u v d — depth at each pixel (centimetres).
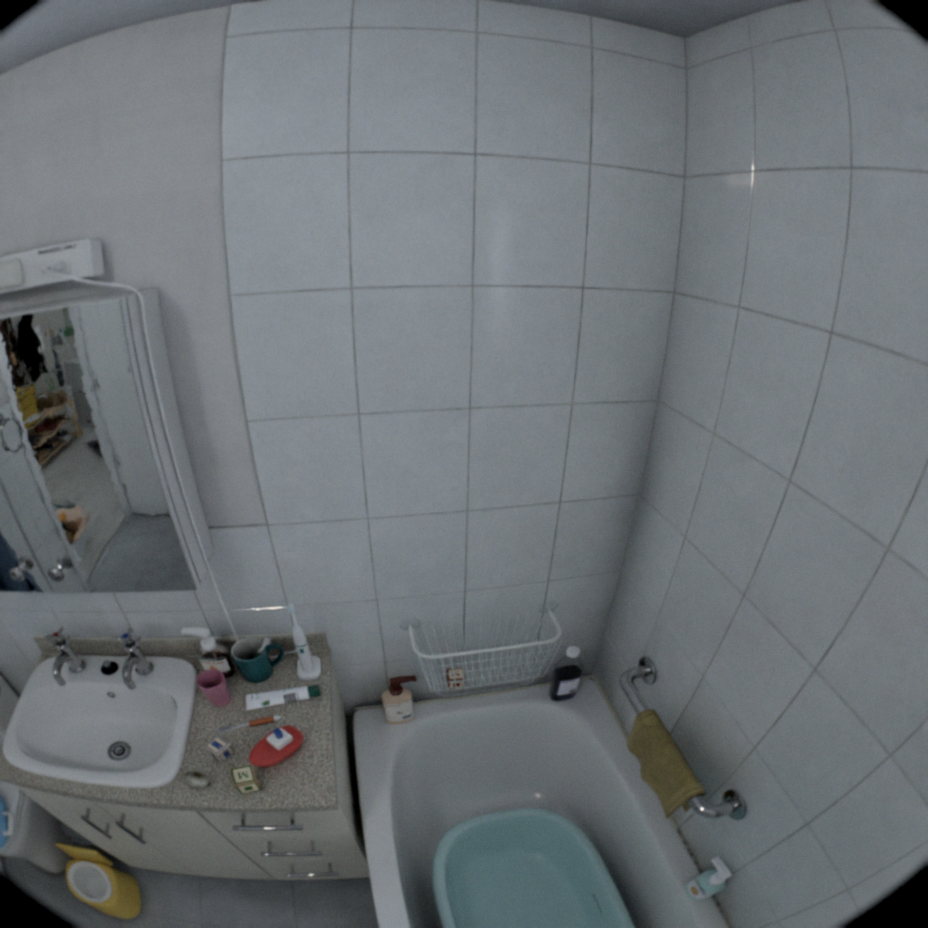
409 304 85.1
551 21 64.2
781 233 62.9
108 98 57.7
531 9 62.6
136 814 77.8
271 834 87.1
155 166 66.1
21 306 70.8
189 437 89.2
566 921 93.5
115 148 62.8
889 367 49.4
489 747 137.7
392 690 120.4
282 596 109.2
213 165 68.4
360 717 127.9
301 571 106.8
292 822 79.5
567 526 114.3
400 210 77.3
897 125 36.8
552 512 111.6
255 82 62.4
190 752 85.5
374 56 63.8
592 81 71.0
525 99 71.2
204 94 62.0
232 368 85.0
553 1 59.8
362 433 94.7
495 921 95.1
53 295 71.6
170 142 64.8
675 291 92.2
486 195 78.5
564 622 130.2
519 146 75.2
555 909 98.1
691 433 93.0
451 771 137.0
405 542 108.1
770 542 73.1
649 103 73.9
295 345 84.7
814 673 61.7
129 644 98.5
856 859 40.4
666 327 95.7
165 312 78.0
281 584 107.8
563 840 111.9
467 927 92.7
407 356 89.4
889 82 33.8
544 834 116.8
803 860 51.8
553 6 62.0
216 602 106.9
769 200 63.4
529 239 83.3
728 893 67.2
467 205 78.8
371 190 74.9
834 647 58.6
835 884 41.0
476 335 89.9
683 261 88.0
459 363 91.8
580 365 96.3
